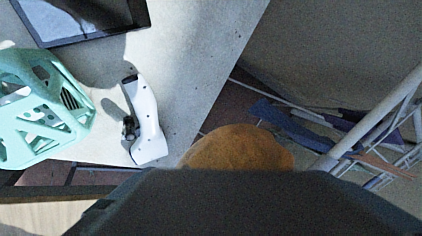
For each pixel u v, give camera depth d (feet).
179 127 0.947
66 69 0.587
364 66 1.554
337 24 1.211
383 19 1.005
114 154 0.894
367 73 1.643
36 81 0.376
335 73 1.950
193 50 0.727
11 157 0.447
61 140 0.469
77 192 0.973
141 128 0.760
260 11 0.734
